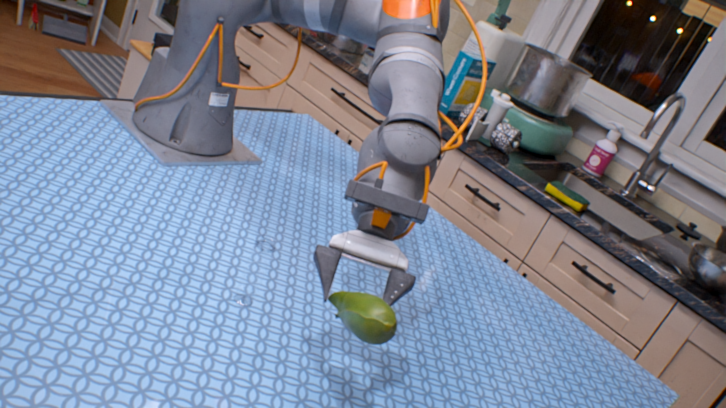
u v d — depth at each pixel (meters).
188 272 1.150
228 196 1.449
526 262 1.889
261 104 2.576
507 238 1.924
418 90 1.124
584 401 1.309
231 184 1.504
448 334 1.320
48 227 1.102
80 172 1.290
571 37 2.448
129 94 3.067
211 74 1.483
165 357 0.952
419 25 1.221
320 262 1.002
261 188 1.548
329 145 1.981
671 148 2.225
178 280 1.120
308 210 1.547
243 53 2.617
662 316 1.661
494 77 2.307
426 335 1.284
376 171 1.069
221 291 1.141
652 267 1.648
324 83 2.361
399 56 1.193
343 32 1.399
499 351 1.343
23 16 4.035
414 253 1.577
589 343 1.538
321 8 1.362
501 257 1.939
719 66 2.122
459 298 1.472
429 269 1.536
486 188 1.968
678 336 1.639
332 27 1.389
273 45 2.518
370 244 1.027
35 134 1.346
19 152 1.264
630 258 1.680
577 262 1.802
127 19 4.203
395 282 1.003
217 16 1.404
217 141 1.561
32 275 0.988
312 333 1.142
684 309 1.628
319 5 1.360
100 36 4.278
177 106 1.500
